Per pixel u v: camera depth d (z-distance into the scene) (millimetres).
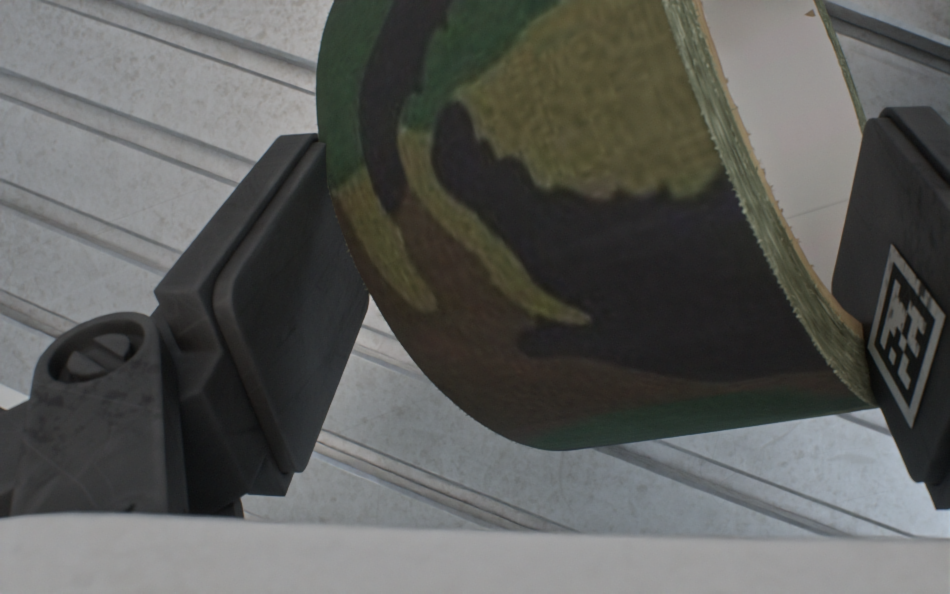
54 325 262
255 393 78
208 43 253
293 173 90
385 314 98
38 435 57
